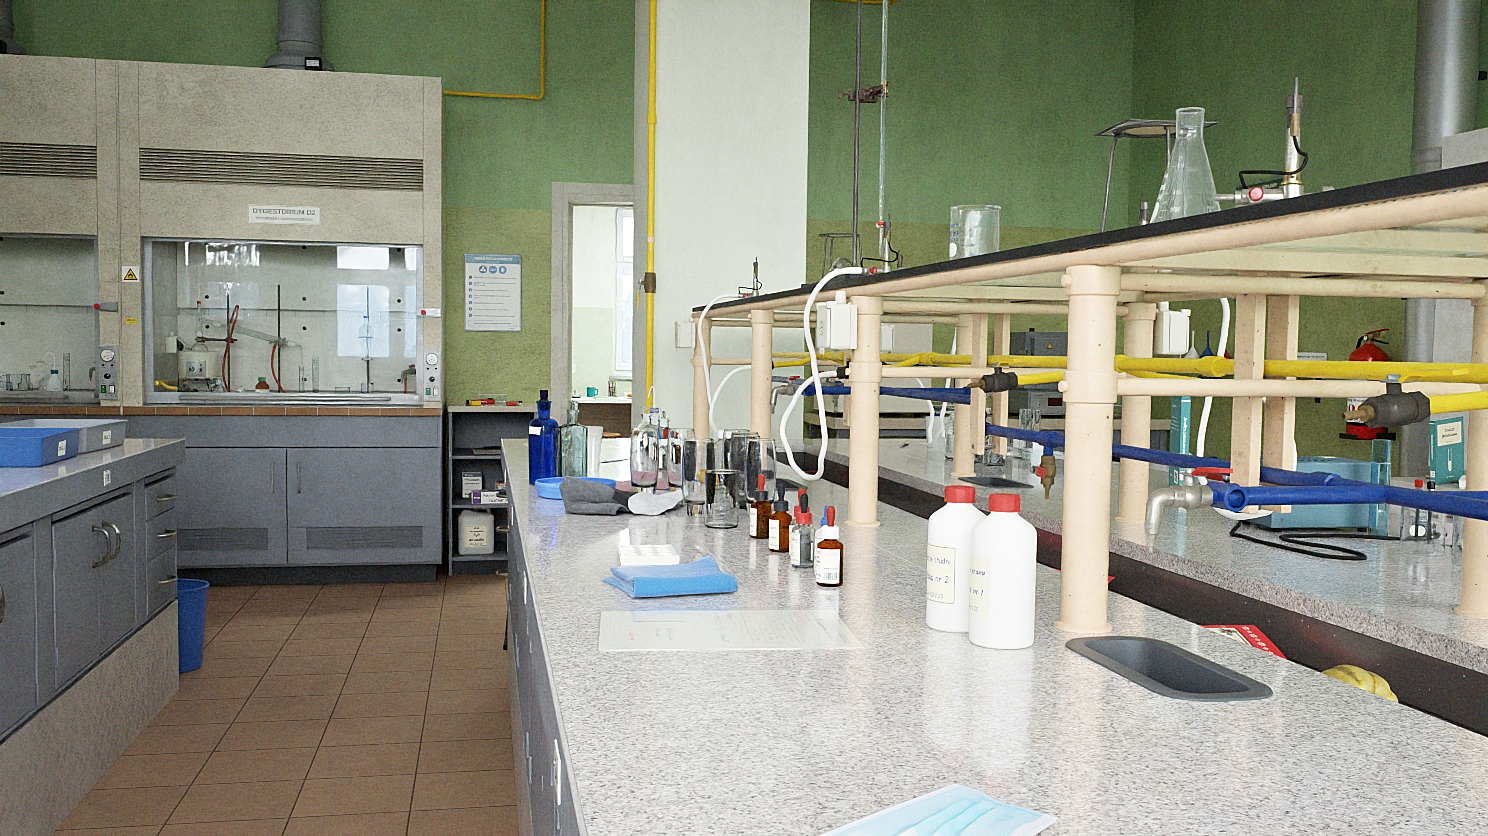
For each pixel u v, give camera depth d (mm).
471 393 7355
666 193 4834
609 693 1248
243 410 6337
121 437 4140
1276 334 1697
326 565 6499
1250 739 1126
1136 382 1568
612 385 11996
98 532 3558
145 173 6191
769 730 1134
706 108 4845
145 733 4001
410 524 6551
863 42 7692
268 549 6419
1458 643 1539
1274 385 1605
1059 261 1611
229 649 5117
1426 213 986
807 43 4907
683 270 4864
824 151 7684
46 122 6082
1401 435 5271
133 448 4033
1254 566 2061
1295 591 1849
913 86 7771
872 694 1258
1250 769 1044
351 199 6379
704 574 1757
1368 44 5898
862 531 2401
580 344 12226
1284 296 1680
